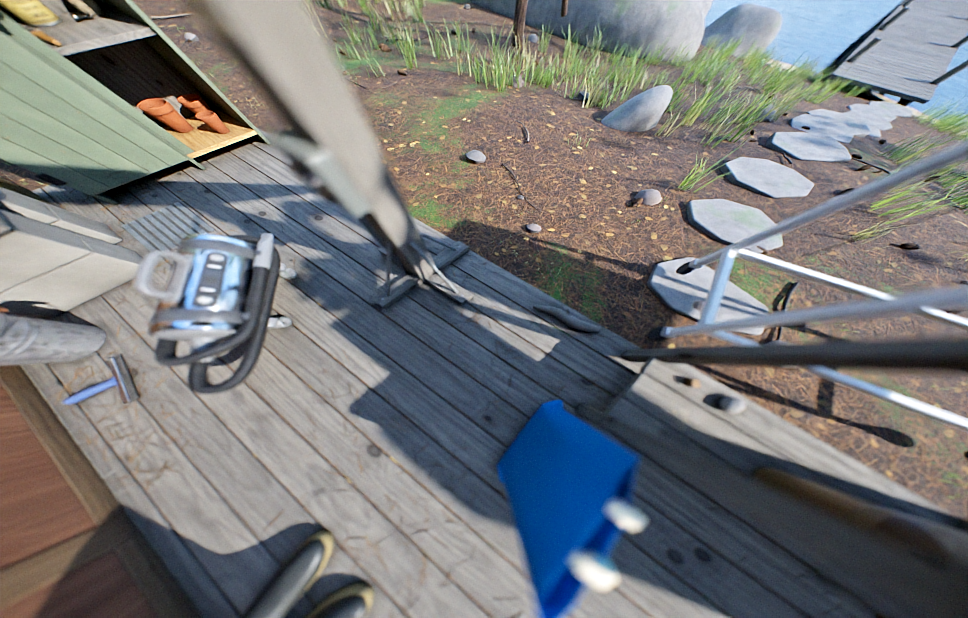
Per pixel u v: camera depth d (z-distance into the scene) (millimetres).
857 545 189
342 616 489
